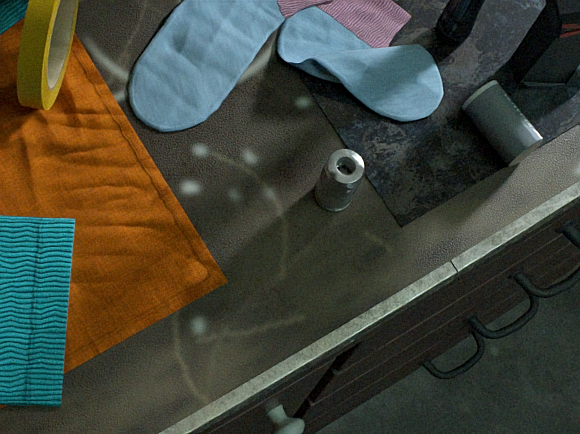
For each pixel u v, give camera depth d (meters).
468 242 0.821
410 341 1.151
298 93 0.847
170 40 0.847
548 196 0.842
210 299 0.783
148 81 0.833
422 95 0.855
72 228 0.784
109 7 0.854
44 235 0.779
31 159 0.802
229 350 0.772
